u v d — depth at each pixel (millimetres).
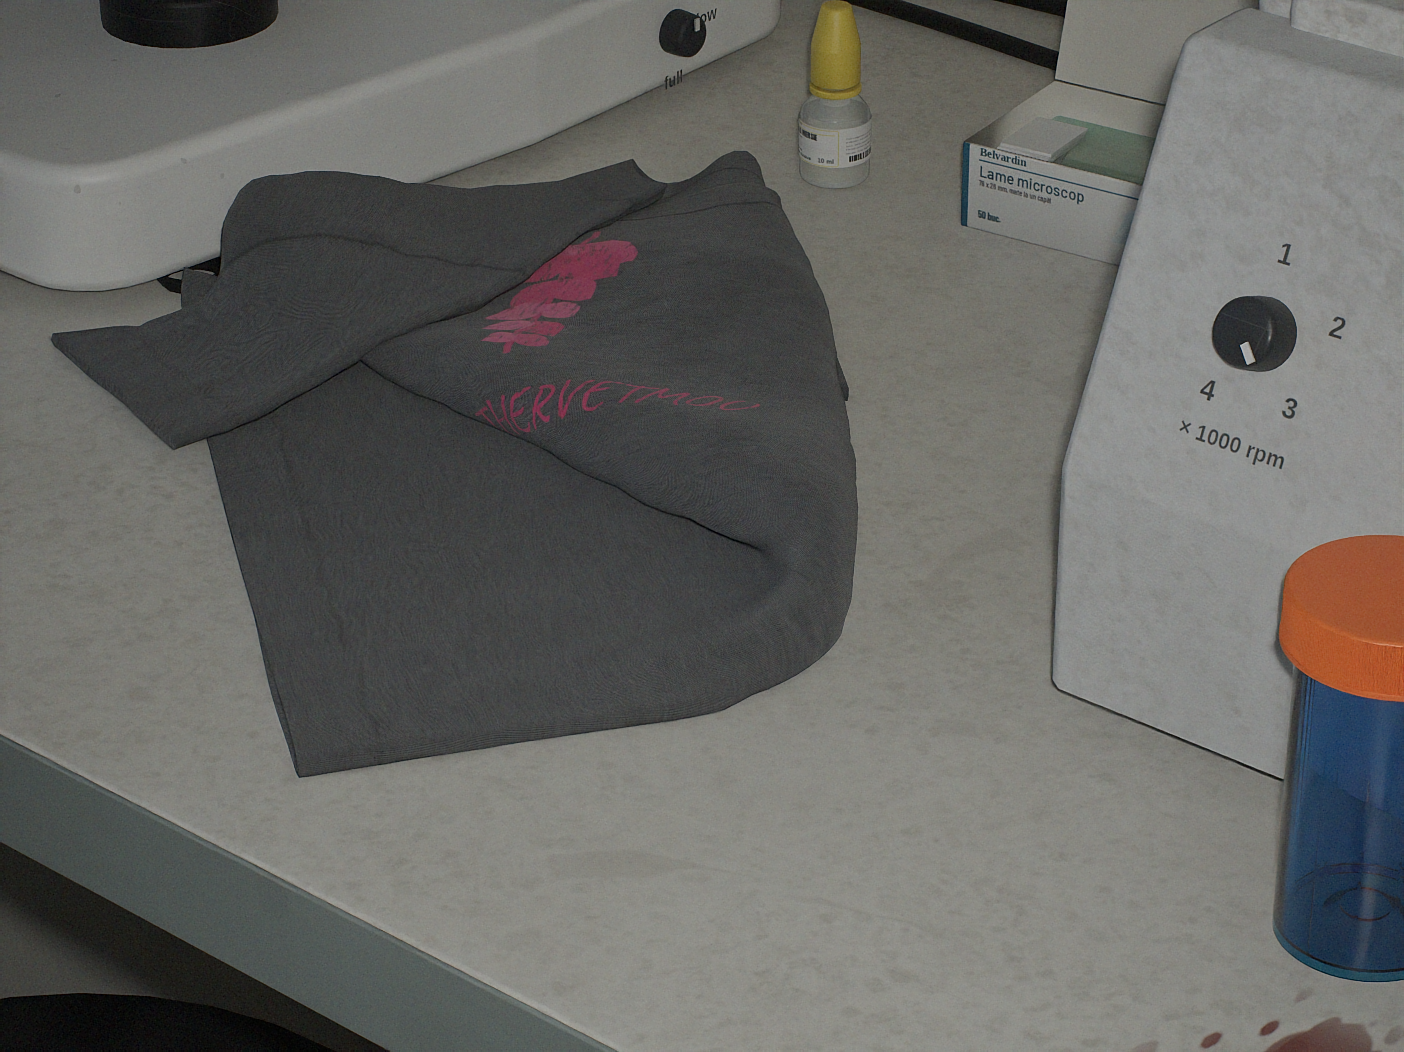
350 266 1114
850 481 999
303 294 1106
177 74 1189
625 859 880
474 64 1209
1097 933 852
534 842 887
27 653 966
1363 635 789
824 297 1154
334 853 883
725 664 942
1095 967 840
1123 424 885
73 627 978
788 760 918
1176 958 843
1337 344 852
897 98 1297
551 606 977
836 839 887
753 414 1017
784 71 1320
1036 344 1124
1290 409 858
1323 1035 816
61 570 1005
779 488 976
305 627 968
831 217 1207
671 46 1273
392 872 876
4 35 1220
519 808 900
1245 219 866
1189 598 884
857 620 978
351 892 869
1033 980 836
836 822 893
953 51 1336
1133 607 897
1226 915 858
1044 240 1184
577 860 880
